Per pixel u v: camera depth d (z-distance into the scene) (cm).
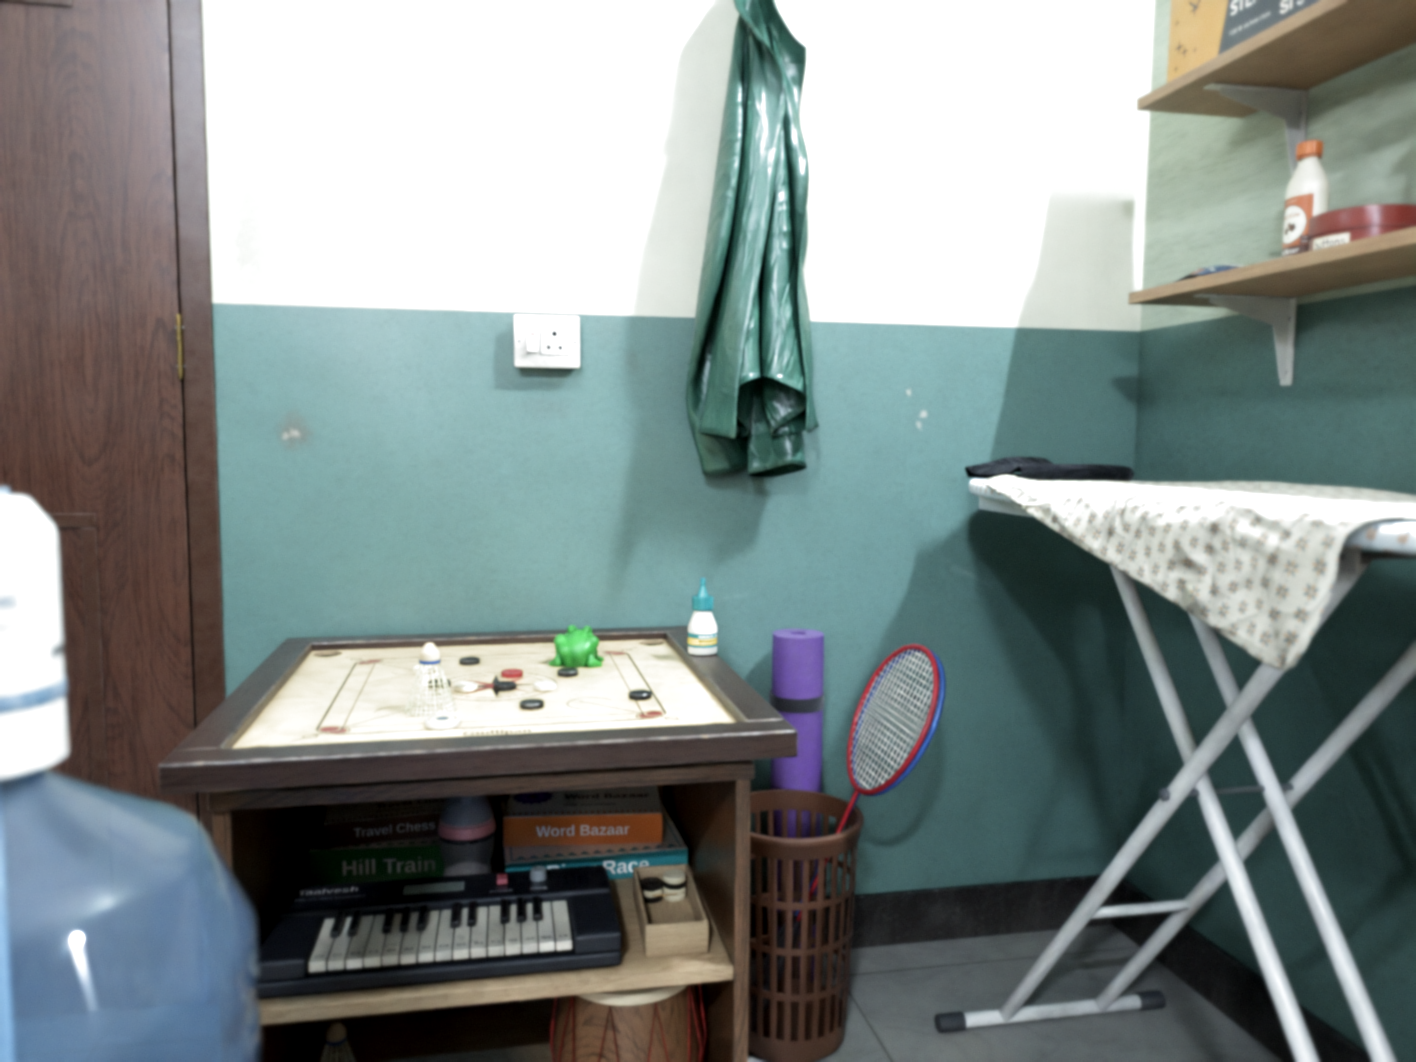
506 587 174.4
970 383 187.2
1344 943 115.4
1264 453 161.5
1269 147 159.8
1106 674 197.8
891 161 180.7
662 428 177.1
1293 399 155.5
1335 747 120.0
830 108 177.8
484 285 169.3
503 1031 150.9
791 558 183.6
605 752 110.8
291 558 167.3
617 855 146.6
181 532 163.6
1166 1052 159.6
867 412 183.9
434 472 170.4
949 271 184.5
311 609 168.6
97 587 161.5
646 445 176.8
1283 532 89.8
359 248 165.1
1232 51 140.4
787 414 169.0
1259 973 163.7
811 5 175.6
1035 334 188.8
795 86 167.8
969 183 183.8
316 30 161.1
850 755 167.8
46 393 158.1
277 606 167.5
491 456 172.0
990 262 185.9
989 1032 164.7
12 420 157.5
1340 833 147.5
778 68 160.7
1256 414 163.1
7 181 154.6
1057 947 148.7
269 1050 126.8
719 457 172.8
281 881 134.4
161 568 163.5
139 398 160.7
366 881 144.2
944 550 189.1
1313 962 152.7
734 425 159.7
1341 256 122.6
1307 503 91.8
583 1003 126.6
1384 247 116.6
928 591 189.2
